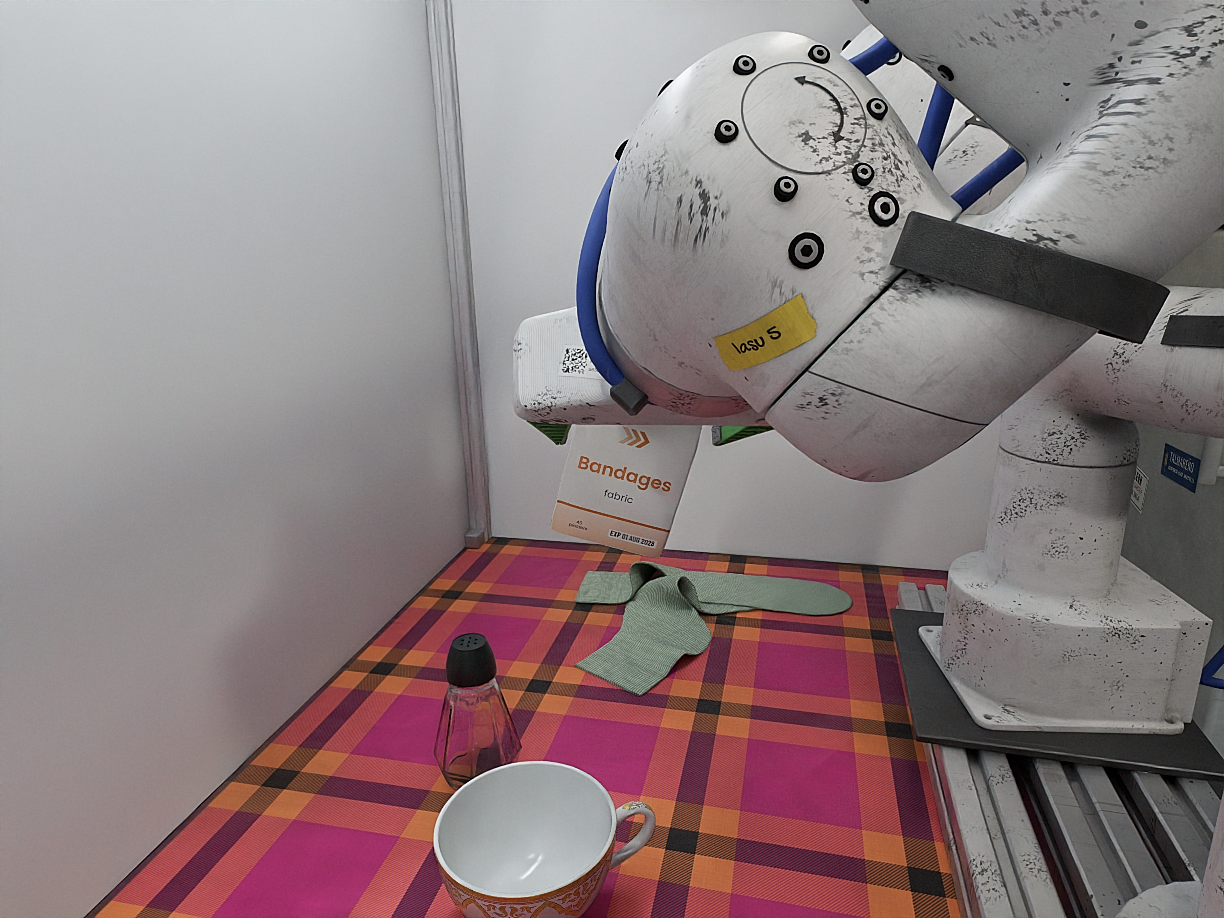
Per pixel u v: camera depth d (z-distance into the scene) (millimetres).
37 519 415
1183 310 429
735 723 610
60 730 435
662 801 532
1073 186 168
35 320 409
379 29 712
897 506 851
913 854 486
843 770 558
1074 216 168
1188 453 1438
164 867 491
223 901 465
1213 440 1223
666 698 643
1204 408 419
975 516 835
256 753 591
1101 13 162
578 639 736
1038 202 172
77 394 434
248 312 561
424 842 502
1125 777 504
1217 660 549
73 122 425
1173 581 1466
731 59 192
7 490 399
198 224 512
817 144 183
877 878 469
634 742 591
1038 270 171
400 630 760
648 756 576
